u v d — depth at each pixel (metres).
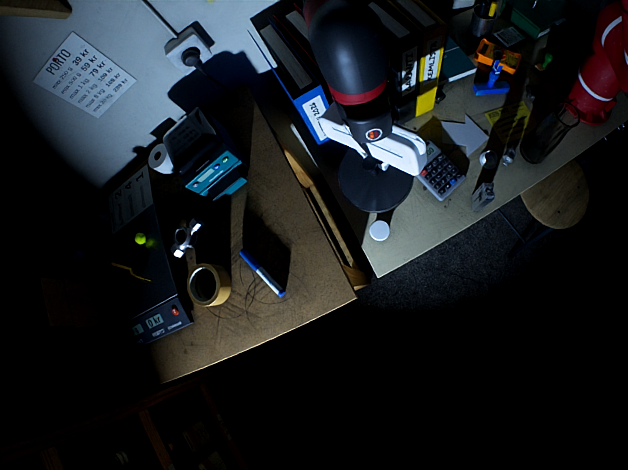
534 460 1.007
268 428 1.352
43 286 0.550
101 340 0.751
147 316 0.659
